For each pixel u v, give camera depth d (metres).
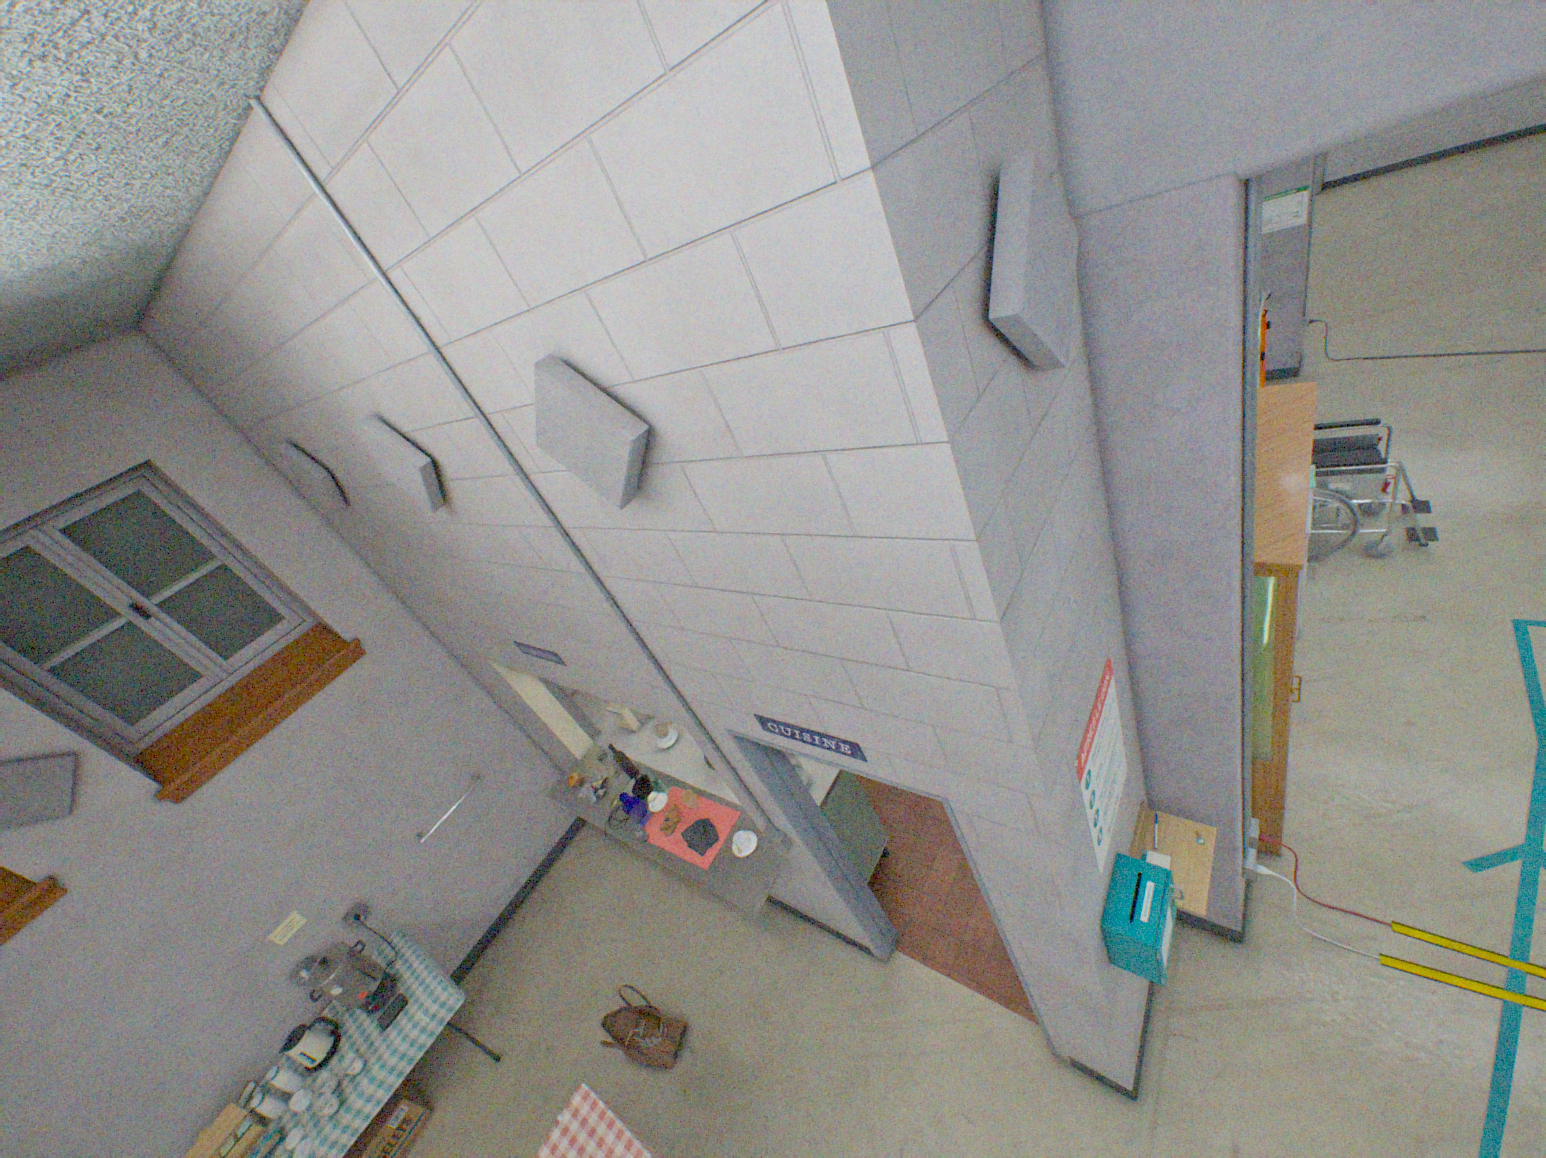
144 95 1.146
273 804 3.531
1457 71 1.004
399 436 2.136
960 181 0.974
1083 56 1.212
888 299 0.885
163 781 3.208
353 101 1.207
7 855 2.833
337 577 3.704
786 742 2.132
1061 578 1.490
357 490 2.912
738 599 1.668
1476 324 5.585
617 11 0.825
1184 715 2.170
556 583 2.312
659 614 2.001
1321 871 2.985
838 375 1.018
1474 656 3.468
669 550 1.694
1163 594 1.898
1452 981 2.560
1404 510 4.221
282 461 3.299
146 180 1.496
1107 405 1.618
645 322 1.174
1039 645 1.389
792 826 2.696
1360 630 3.818
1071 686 1.608
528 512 2.030
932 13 0.878
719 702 2.218
